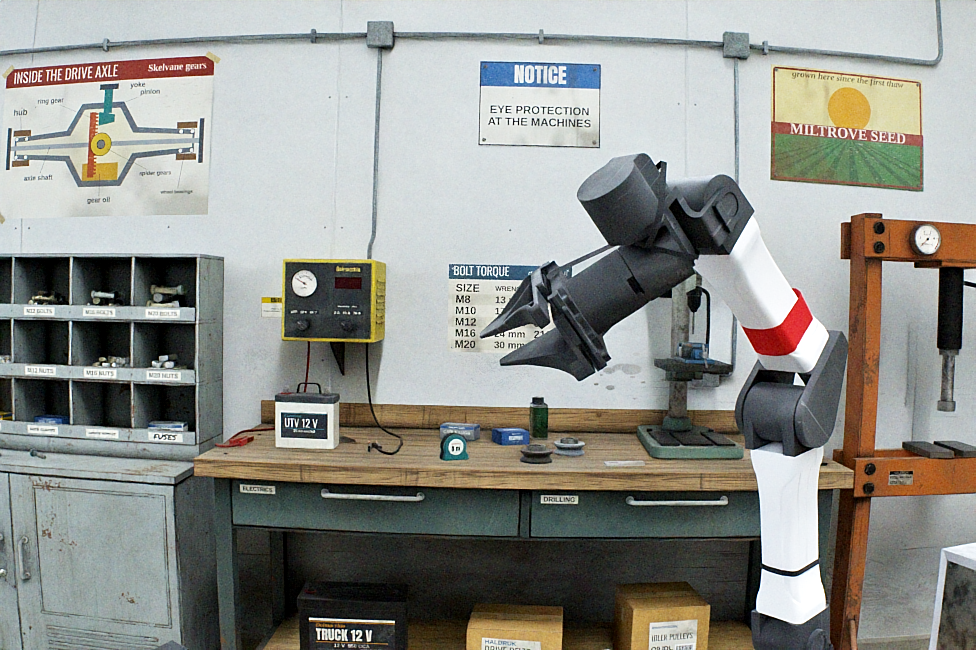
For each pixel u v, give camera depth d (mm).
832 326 2995
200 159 2993
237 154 2995
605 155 2985
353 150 2992
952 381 2618
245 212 3001
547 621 2555
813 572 907
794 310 856
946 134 2970
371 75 2983
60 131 2996
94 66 2989
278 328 3012
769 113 2975
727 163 2982
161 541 2503
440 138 2988
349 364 3013
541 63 2974
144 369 2715
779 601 904
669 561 3024
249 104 2990
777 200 2984
